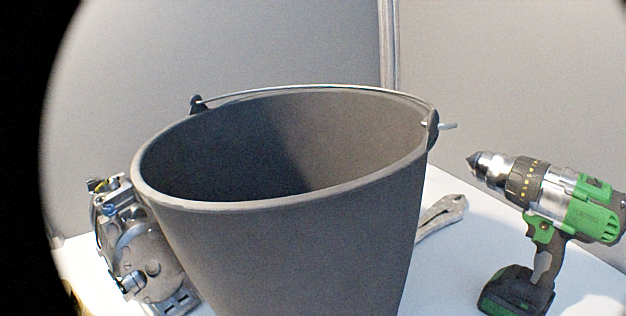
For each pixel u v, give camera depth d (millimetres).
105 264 396
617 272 313
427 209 584
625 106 282
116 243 255
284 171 437
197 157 336
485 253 448
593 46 307
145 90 491
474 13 508
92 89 407
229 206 139
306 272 176
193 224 155
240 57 587
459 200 574
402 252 235
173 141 292
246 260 164
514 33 445
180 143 305
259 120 398
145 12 423
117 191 288
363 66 757
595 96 334
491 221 526
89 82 396
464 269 422
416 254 467
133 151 515
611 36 266
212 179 364
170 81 518
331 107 399
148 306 333
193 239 163
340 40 697
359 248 187
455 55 594
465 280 400
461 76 599
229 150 382
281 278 174
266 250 161
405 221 217
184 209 139
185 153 315
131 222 285
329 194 148
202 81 560
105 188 280
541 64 417
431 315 349
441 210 548
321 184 448
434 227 508
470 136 625
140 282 270
